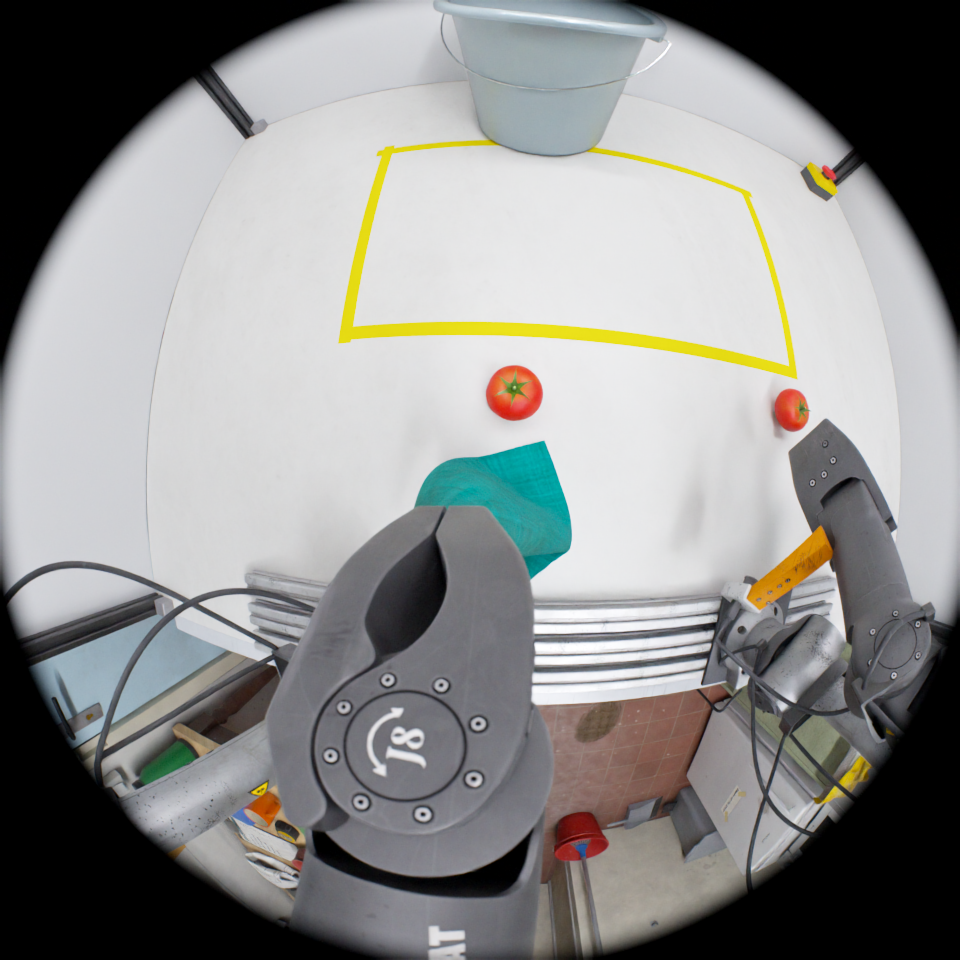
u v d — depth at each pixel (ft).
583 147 1.161
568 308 1.253
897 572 0.374
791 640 0.896
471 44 0.598
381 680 0.236
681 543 1.243
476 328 1.270
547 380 1.261
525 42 0.524
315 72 0.961
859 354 1.161
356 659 0.252
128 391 1.173
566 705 4.157
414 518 0.447
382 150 1.280
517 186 1.253
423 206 1.274
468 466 1.101
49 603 0.590
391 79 1.183
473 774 0.171
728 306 1.215
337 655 0.255
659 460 1.244
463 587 0.318
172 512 1.356
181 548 1.355
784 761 2.146
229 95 0.849
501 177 1.255
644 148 1.212
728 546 1.232
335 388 1.300
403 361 1.285
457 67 1.126
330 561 1.309
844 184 0.934
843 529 0.590
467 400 1.276
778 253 1.185
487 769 0.175
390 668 0.246
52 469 0.696
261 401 1.318
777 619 1.038
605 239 1.239
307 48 0.722
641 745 4.107
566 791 4.172
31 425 0.545
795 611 1.143
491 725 0.203
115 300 0.924
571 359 1.256
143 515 1.341
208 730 2.163
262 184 1.317
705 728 4.050
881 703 0.250
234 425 1.326
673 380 1.237
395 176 1.279
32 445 0.562
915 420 0.981
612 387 1.250
